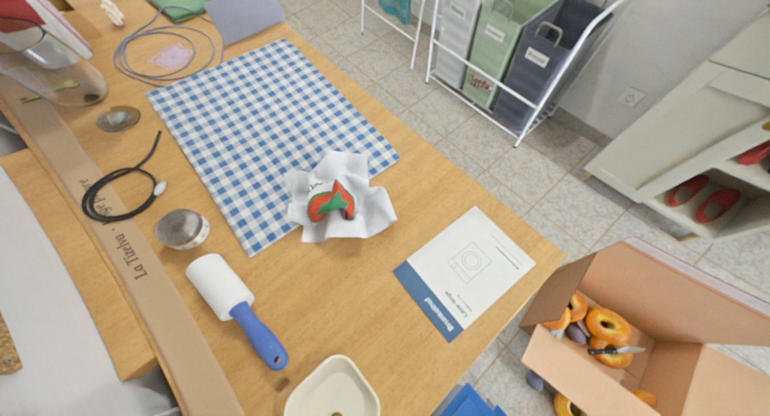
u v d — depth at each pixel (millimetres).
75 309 465
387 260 503
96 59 720
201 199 560
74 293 485
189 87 679
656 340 1260
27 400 349
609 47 1412
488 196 556
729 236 1272
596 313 1228
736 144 1059
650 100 1426
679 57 1280
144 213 548
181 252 515
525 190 1593
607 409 992
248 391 423
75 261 511
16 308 408
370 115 650
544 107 1652
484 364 1229
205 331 458
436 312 463
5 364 348
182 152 609
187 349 448
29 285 443
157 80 697
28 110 650
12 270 443
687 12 1200
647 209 1534
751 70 944
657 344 1252
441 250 508
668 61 1307
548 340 1089
